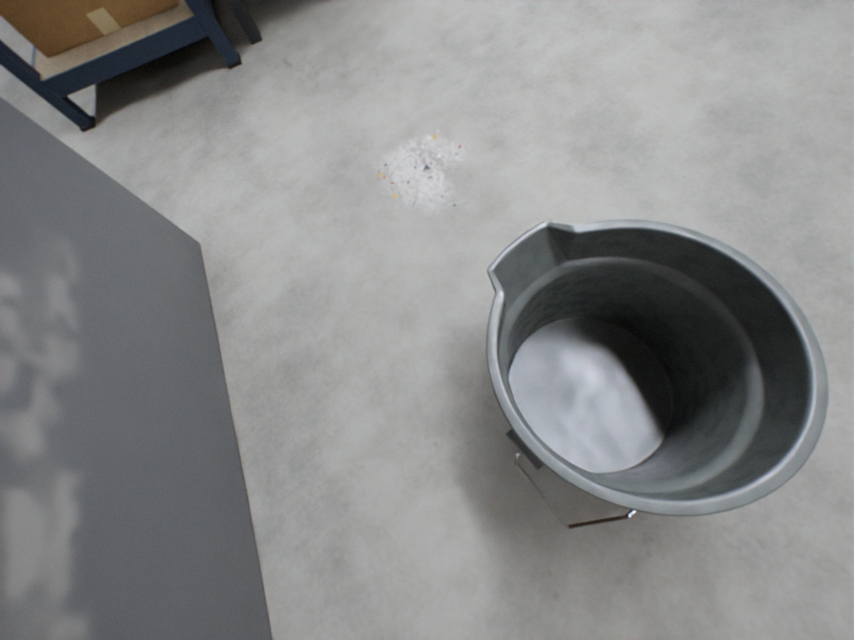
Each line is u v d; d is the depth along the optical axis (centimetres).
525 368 64.3
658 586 51.4
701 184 71.4
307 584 58.9
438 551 57.4
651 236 43.6
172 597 44.7
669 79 81.4
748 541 51.5
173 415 56.7
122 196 67.9
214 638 47.6
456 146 85.3
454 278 73.5
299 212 86.5
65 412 42.2
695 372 51.9
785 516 51.8
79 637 35.0
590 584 52.7
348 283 77.3
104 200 63.1
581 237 44.8
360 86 98.3
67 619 34.7
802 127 71.9
